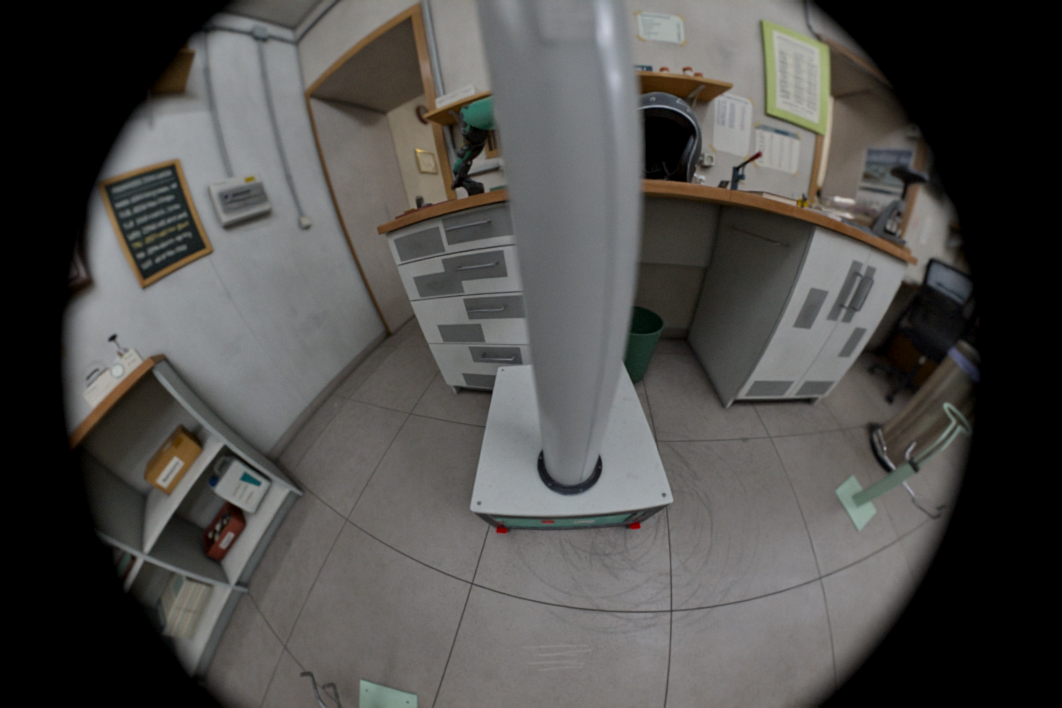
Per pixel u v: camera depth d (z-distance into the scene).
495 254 0.614
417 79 0.887
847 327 0.357
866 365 0.607
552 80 0.076
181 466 0.250
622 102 0.083
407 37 0.468
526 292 0.200
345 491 0.727
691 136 0.314
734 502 0.495
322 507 0.656
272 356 0.881
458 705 0.179
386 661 0.255
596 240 0.139
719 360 0.869
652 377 1.040
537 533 0.587
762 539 0.364
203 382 0.490
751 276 0.605
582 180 0.114
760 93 0.303
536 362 0.250
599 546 0.523
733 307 0.747
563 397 0.249
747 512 0.451
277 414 0.898
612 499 0.400
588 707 0.163
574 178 0.114
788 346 0.510
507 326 0.773
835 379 0.484
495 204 0.519
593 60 0.064
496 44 0.068
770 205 0.302
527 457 0.515
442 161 0.899
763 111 0.353
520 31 0.056
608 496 0.407
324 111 0.727
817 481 0.390
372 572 0.479
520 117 0.099
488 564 0.521
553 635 0.339
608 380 0.234
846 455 0.377
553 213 0.134
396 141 1.485
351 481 0.768
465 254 0.631
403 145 1.584
